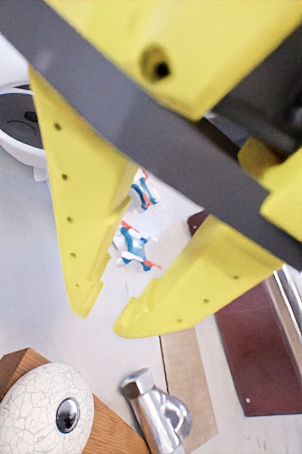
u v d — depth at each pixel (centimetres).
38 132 16.3
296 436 45.5
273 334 33.4
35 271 18.7
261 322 34.4
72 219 6.1
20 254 18.3
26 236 19.2
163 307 6.6
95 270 7.3
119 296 24.4
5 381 12.7
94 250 6.2
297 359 31.9
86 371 18.7
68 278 6.9
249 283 5.7
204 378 29.5
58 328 18.3
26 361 13.4
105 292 23.2
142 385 19.3
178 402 21.3
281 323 33.3
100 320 21.5
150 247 32.2
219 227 5.6
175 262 7.4
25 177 21.3
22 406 10.2
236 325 36.1
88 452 14.5
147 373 19.9
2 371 13.6
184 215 45.1
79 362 18.6
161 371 24.9
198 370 29.2
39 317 17.5
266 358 33.3
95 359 19.7
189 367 28.1
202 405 27.2
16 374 12.8
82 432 11.0
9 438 9.7
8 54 11.3
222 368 34.4
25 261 18.3
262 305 34.8
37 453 9.7
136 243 27.0
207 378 30.7
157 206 38.0
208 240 5.8
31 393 10.5
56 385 11.0
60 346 17.9
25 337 16.3
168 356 26.1
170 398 20.6
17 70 11.4
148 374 19.9
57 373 11.5
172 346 27.2
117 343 22.0
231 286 5.8
